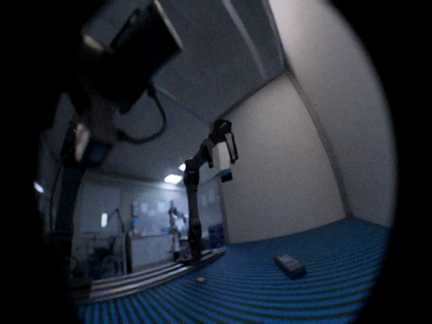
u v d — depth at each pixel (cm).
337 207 50.6
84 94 6.4
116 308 18.7
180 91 174.2
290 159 73.2
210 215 313.0
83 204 230.8
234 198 98.7
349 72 19.3
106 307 17.9
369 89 14.6
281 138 78.8
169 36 8.8
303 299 15.6
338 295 11.8
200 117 113.7
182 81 160.5
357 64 15.1
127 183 357.8
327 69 29.4
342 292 11.7
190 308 21.8
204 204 332.8
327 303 11.8
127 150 260.6
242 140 101.0
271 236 74.6
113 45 10.1
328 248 28.6
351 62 16.8
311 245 37.5
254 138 93.5
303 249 37.5
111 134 7.8
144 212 381.6
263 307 17.9
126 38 7.7
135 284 29.6
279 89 82.7
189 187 63.6
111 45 10.0
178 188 530.9
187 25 99.6
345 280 13.5
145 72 10.6
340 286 13.1
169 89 166.1
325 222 54.1
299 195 66.7
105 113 7.5
